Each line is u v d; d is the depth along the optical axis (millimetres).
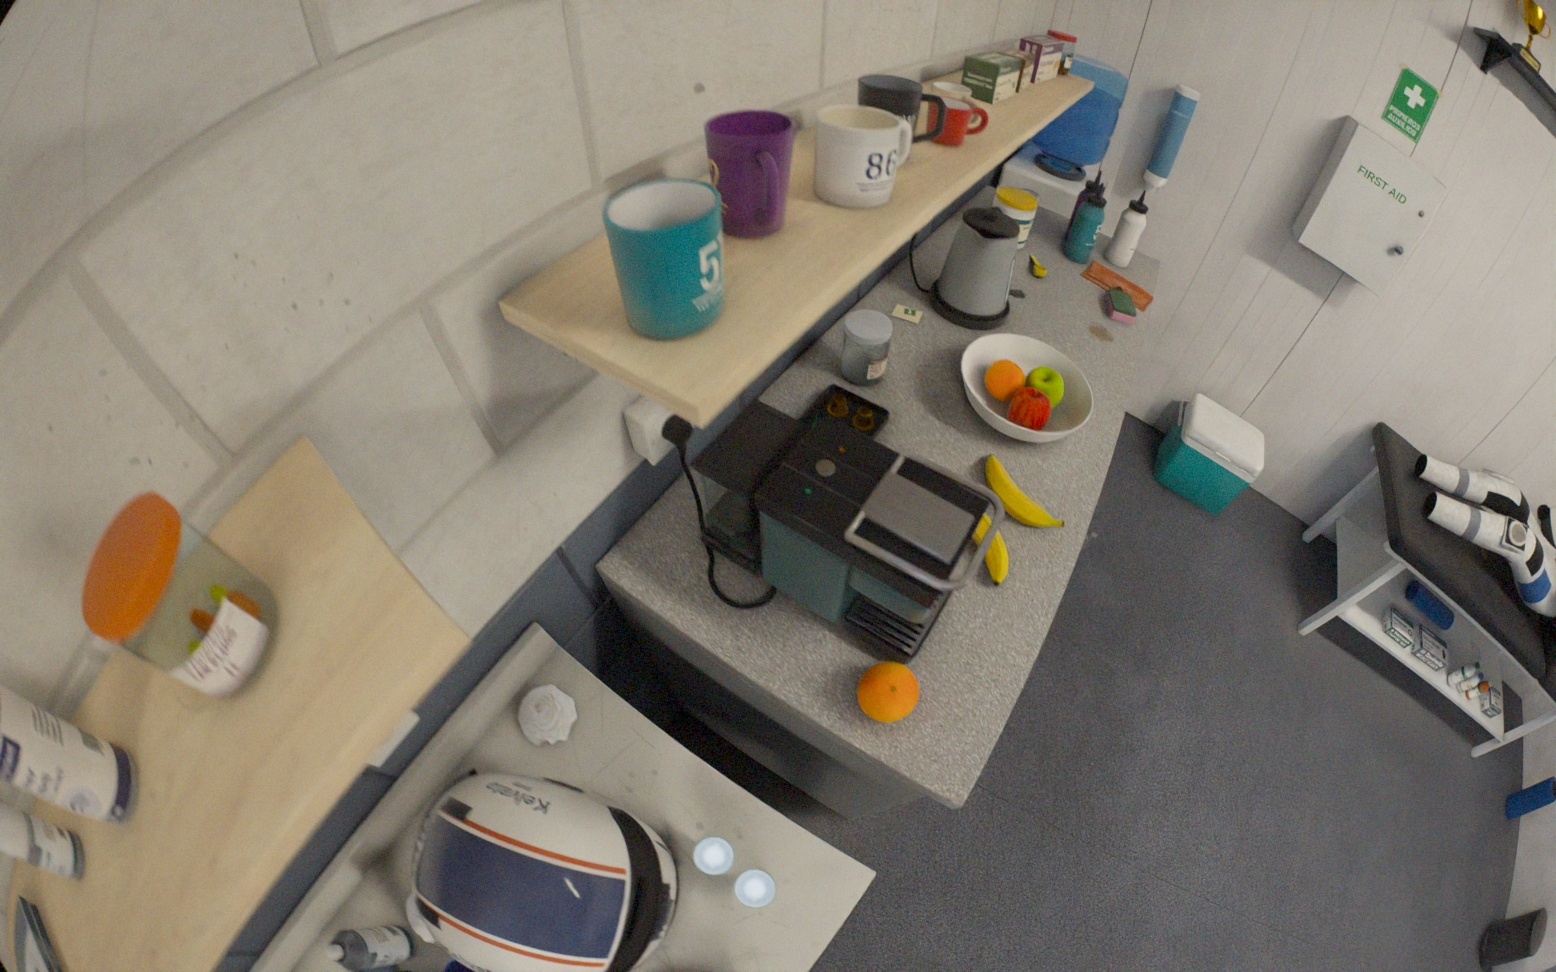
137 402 195
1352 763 1331
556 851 412
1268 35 946
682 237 334
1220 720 1493
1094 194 1204
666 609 760
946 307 1132
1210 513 1981
